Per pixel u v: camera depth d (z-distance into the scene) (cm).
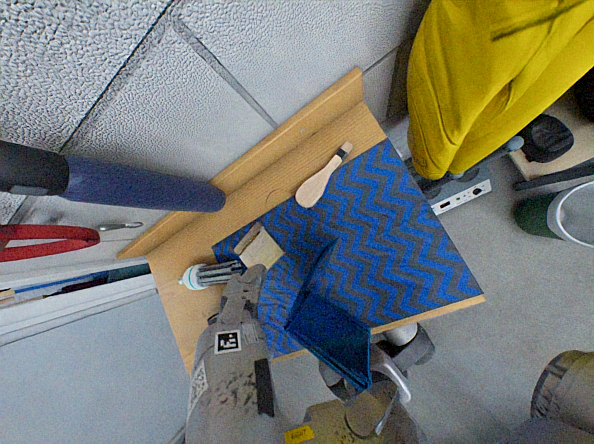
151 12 14.8
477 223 97.5
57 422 83.9
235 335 10.6
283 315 41.5
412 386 109.0
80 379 94.0
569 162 78.6
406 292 33.2
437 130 29.6
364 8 21.8
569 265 86.1
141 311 126.9
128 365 111.2
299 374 133.2
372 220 34.9
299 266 40.0
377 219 34.6
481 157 39.4
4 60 13.6
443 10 19.2
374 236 34.8
